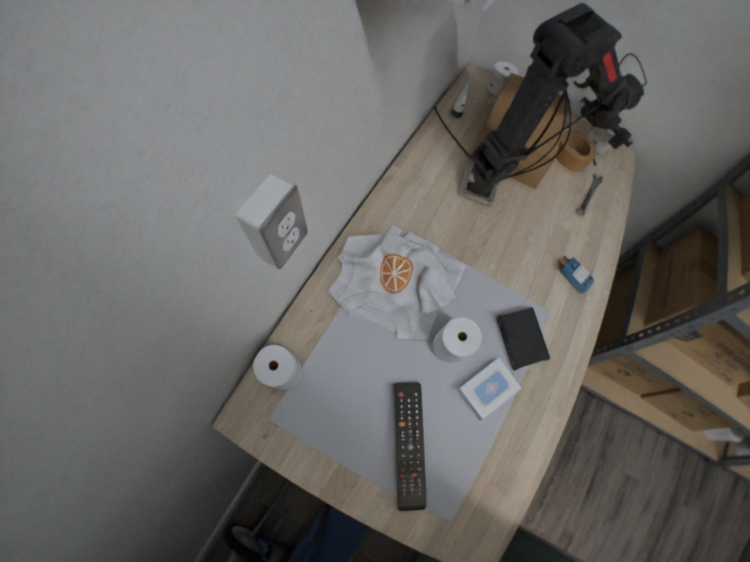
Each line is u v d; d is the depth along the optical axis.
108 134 0.193
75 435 0.278
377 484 0.577
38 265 0.184
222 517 1.144
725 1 0.398
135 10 0.156
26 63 0.113
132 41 0.169
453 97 0.923
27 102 0.127
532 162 0.754
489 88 0.936
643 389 1.300
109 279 0.256
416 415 0.605
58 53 0.129
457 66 0.926
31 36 0.106
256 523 1.226
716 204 0.853
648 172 0.948
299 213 0.446
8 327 0.173
